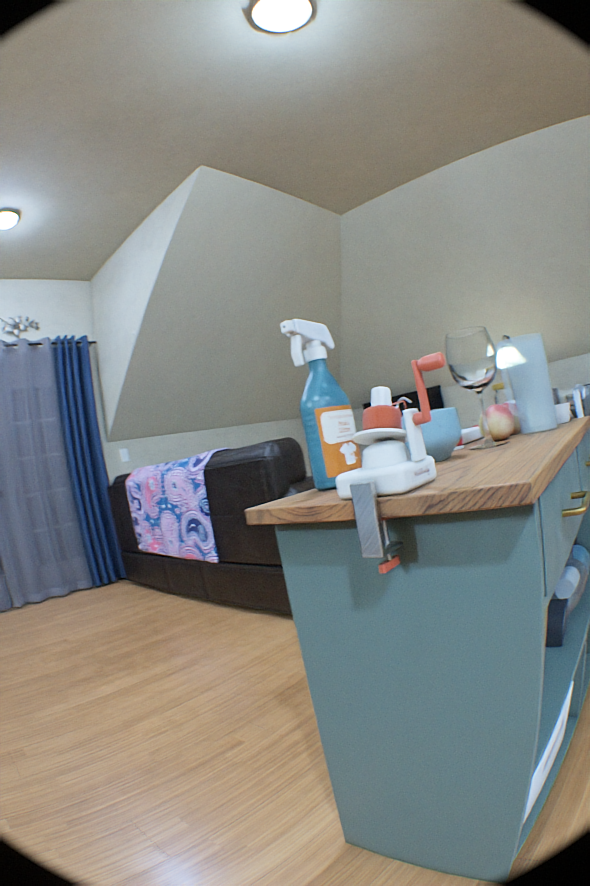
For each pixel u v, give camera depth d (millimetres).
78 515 3403
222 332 3856
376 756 549
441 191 3154
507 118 2226
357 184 3169
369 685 548
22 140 1714
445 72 1803
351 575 553
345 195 3333
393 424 493
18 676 1607
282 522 563
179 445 4399
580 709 737
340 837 637
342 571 562
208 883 512
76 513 3417
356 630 556
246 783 889
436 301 4189
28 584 2956
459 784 448
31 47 1080
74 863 516
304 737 1085
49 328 3533
